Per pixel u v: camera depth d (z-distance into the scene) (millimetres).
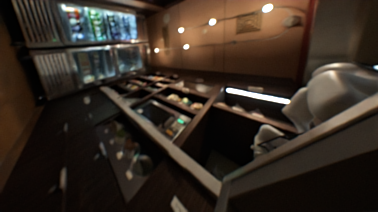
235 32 1553
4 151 686
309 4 1039
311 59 988
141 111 976
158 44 2889
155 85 1621
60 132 796
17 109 950
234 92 1220
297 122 449
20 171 543
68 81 1587
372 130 78
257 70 1467
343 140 89
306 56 1001
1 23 1112
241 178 171
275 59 1316
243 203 151
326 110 233
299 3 1099
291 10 1146
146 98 1184
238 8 1471
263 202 131
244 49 1522
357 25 802
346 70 333
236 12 1496
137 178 485
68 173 506
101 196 410
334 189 88
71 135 753
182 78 1725
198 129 748
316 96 267
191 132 666
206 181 403
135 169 513
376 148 72
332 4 856
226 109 845
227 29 1622
